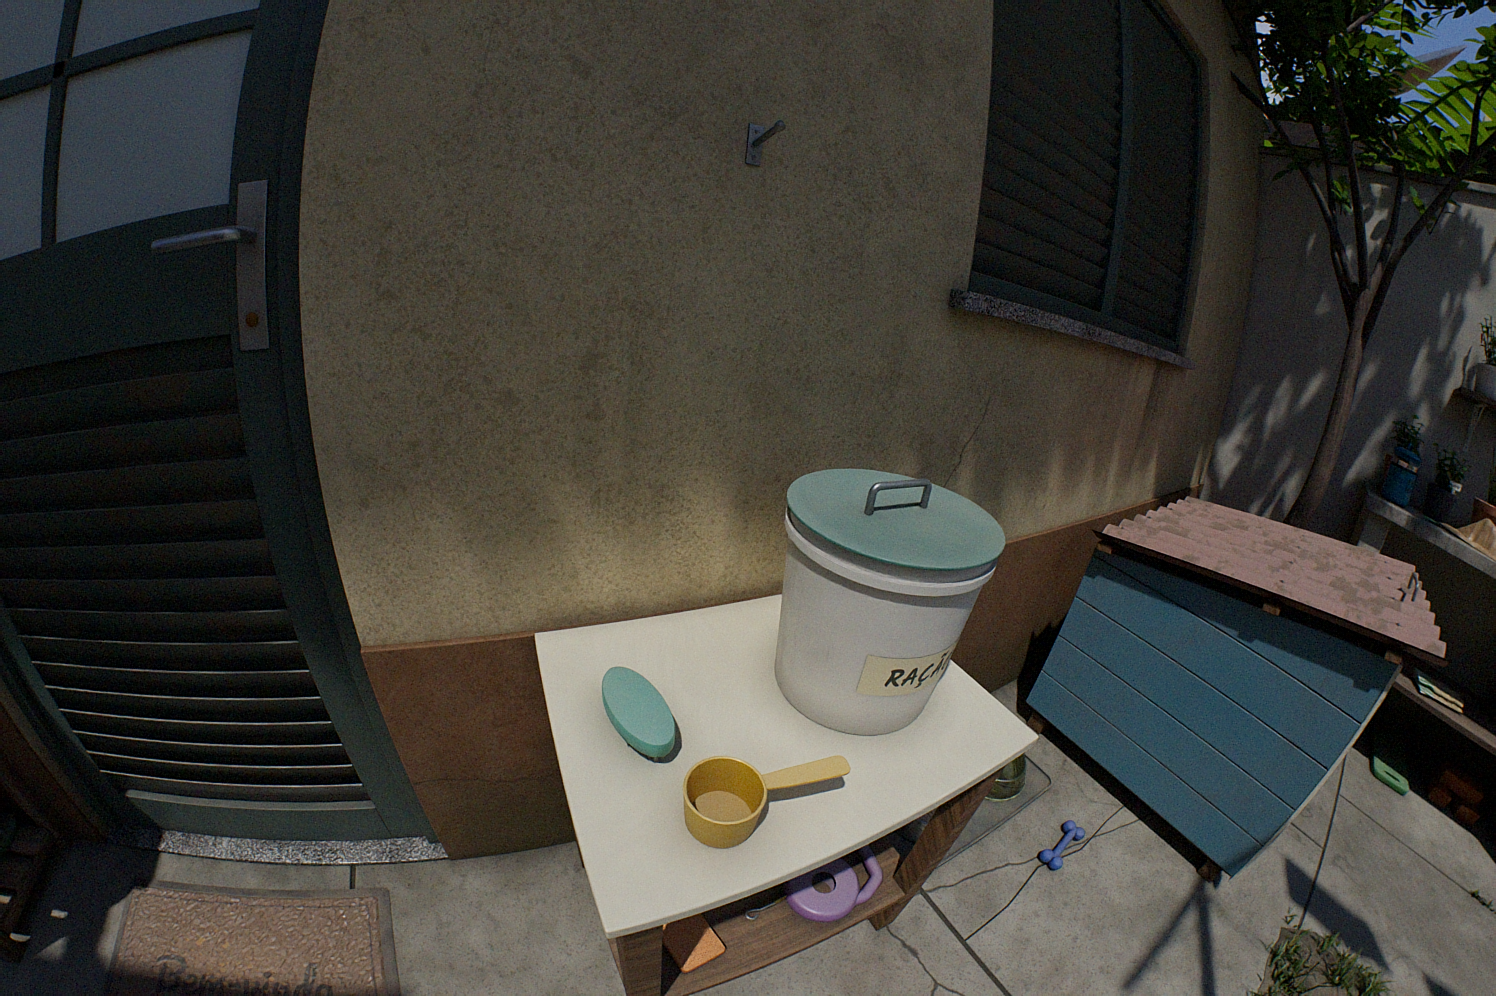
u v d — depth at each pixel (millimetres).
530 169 463
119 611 418
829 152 586
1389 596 510
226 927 404
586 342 557
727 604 751
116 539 399
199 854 501
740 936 578
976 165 683
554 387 560
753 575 781
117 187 275
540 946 624
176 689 491
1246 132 1138
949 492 601
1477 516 505
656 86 478
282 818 619
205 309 387
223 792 566
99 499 371
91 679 393
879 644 471
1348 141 607
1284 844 623
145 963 241
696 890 345
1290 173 1138
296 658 576
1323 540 875
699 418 649
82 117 204
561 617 668
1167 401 1280
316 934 490
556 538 625
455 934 602
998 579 1094
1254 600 1066
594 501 630
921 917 723
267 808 602
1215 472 1722
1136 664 922
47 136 176
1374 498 810
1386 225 782
